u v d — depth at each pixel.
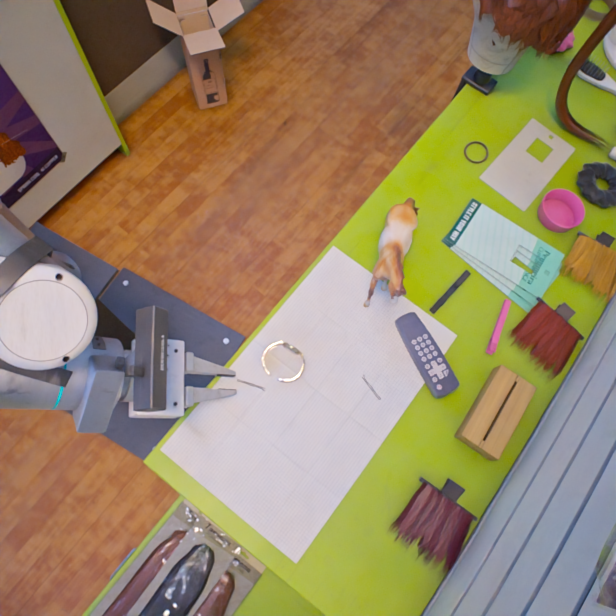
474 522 0.746
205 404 0.775
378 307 0.843
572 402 0.739
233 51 2.146
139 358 0.562
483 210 0.911
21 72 1.344
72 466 1.582
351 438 0.773
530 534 0.597
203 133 2.004
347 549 0.724
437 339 0.832
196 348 1.716
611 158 0.969
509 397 0.774
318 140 2.029
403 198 0.914
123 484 1.576
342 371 0.805
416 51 2.214
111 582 1.083
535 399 0.812
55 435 1.608
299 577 0.708
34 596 1.459
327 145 2.024
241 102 2.064
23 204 1.653
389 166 2.012
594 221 0.926
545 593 0.486
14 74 1.330
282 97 2.085
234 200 1.918
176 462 0.745
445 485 0.754
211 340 1.728
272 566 0.710
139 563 1.096
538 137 0.977
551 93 1.017
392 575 0.716
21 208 1.656
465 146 0.959
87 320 0.453
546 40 0.804
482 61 0.915
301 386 0.793
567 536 0.527
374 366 0.811
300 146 2.014
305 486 0.747
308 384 0.795
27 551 1.496
